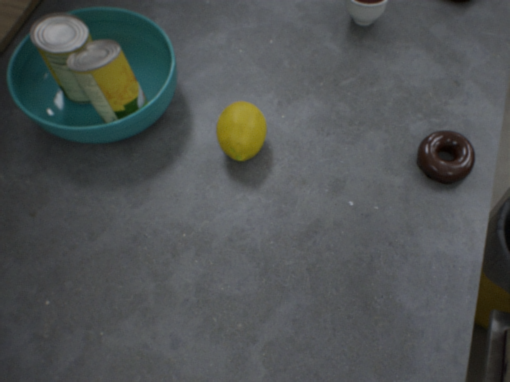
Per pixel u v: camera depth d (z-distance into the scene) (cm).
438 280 64.5
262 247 65.2
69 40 63.7
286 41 80.4
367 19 79.8
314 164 70.9
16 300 60.6
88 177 68.2
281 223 66.8
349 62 79.3
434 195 69.8
